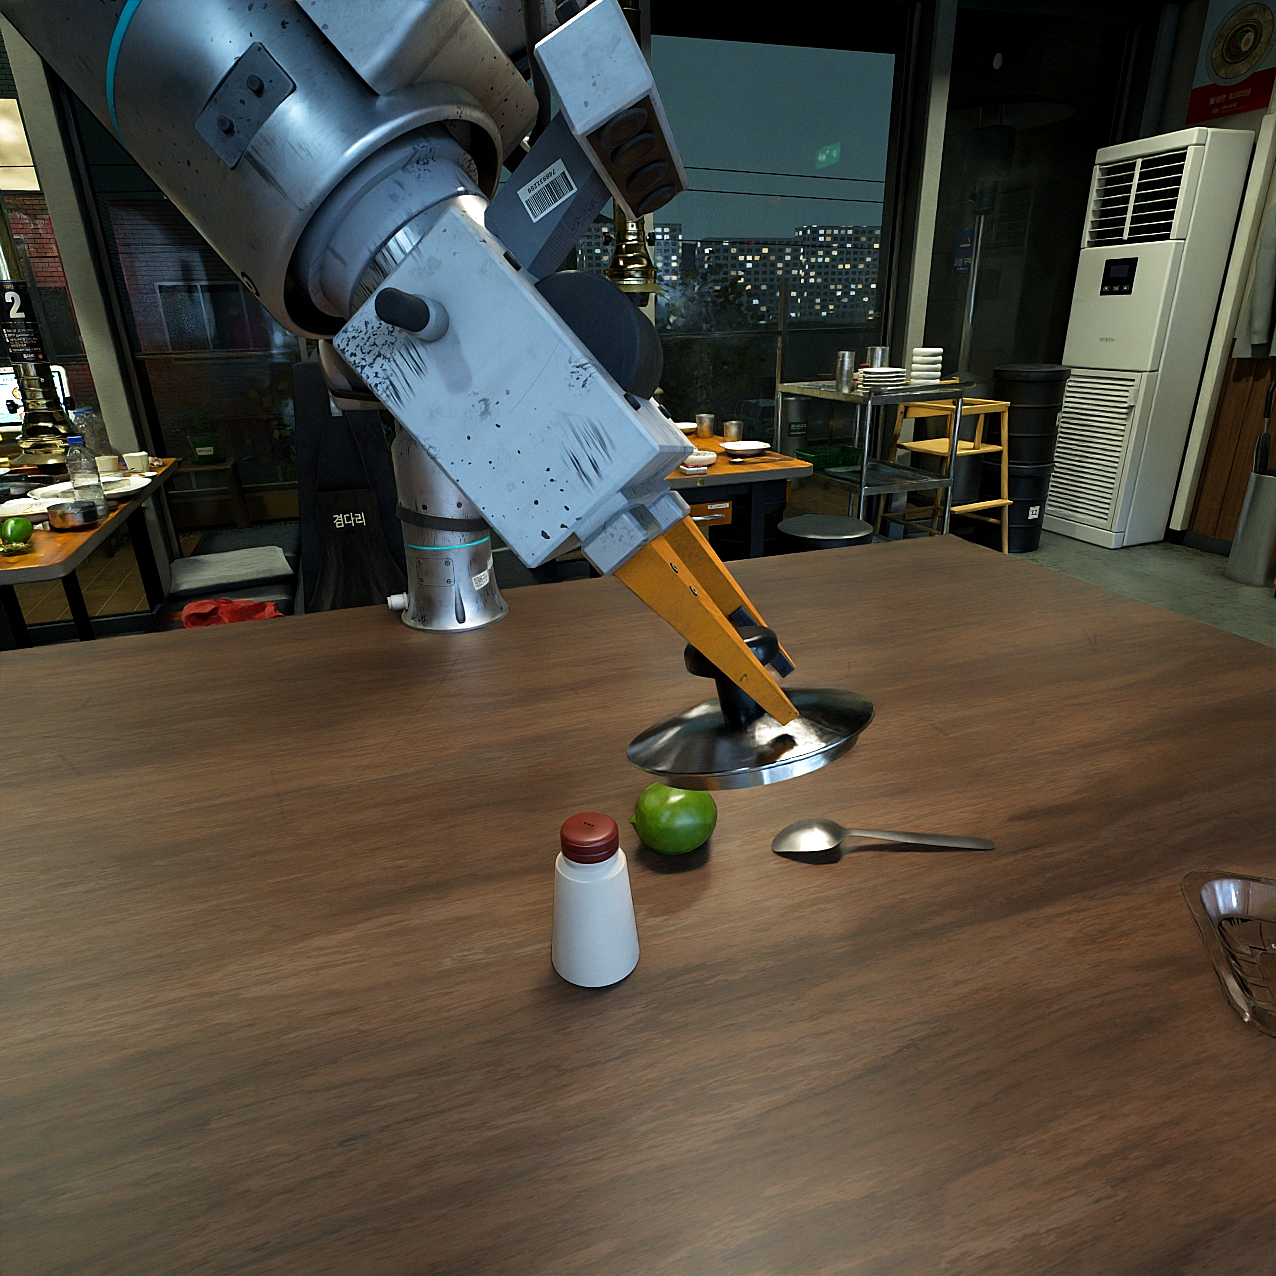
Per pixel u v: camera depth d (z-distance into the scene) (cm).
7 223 235.9
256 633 118.4
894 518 400.6
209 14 22.4
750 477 250.0
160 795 78.2
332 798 77.0
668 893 63.2
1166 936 57.7
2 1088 48.5
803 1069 48.3
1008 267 499.0
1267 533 349.3
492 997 54.0
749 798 75.2
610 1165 43.2
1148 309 375.9
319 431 178.0
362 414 179.6
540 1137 44.7
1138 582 365.1
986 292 518.5
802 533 287.1
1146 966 55.1
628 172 25.6
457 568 115.3
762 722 27.1
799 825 68.2
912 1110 45.7
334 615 124.8
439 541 113.4
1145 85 393.4
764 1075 48.0
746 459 268.7
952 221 537.2
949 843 67.2
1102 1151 43.2
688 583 24.2
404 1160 43.7
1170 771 77.8
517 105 28.2
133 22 22.7
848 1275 38.0
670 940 58.5
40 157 266.9
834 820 71.7
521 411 23.2
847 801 74.4
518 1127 45.3
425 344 23.2
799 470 254.8
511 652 109.3
